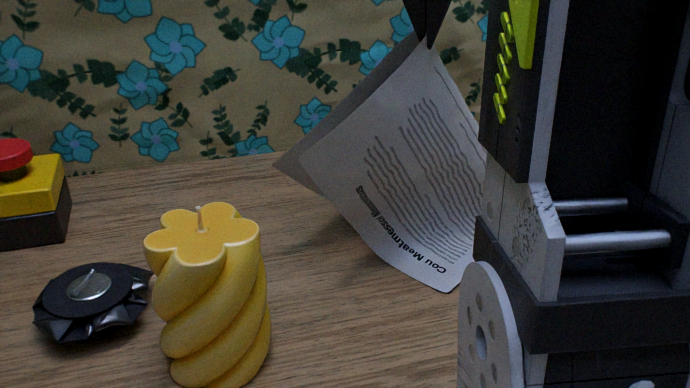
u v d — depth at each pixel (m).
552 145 0.205
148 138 0.624
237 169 0.635
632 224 0.208
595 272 0.199
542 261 0.167
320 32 0.619
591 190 0.213
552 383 0.184
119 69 0.583
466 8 0.649
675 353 0.187
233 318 0.357
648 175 0.202
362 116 0.407
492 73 0.189
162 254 0.342
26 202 0.494
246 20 0.593
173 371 0.383
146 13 0.565
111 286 0.425
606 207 0.210
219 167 0.639
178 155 0.642
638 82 0.198
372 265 0.493
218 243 0.347
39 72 0.565
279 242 0.521
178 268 0.333
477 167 0.488
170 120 0.621
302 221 0.549
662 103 0.192
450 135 0.459
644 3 0.188
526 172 0.173
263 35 0.604
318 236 0.529
